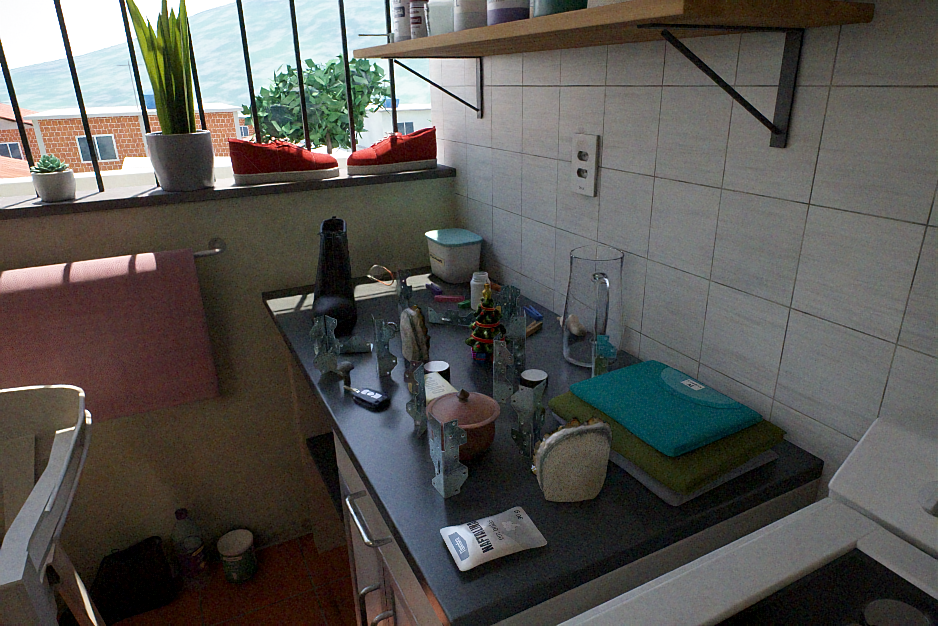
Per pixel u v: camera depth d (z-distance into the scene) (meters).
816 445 0.878
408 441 0.932
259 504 1.859
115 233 1.451
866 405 0.800
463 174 1.744
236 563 1.752
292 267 1.672
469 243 1.611
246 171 1.559
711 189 0.963
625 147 1.122
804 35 0.782
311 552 1.896
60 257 1.415
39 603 0.928
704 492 0.796
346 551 1.897
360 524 0.899
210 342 1.606
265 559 1.871
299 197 1.620
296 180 1.602
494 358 1.013
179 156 1.433
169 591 1.712
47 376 1.386
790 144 0.828
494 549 0.692
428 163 1.771
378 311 1.462
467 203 1.755
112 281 1.389
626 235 1.164
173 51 1.453
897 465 0.629
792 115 0.818
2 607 0.883
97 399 1.451
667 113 1.015
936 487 0.582
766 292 0.907
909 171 0.701
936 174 0.677
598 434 0.760
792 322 0.876
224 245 1.567
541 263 1.457
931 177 0.682
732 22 0.680
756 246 0.907
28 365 1.361
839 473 0.662
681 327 1.078
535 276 1.492
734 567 0.554
